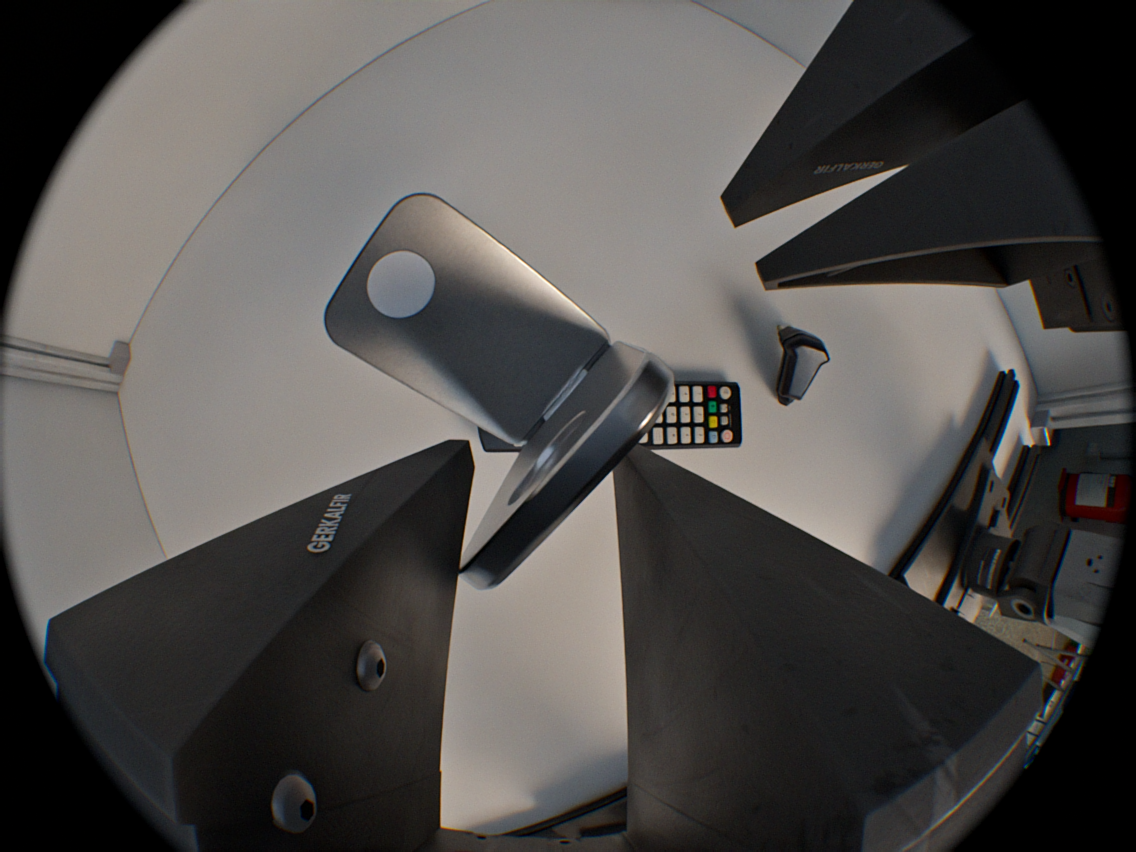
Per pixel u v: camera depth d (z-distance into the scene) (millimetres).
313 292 325
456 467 82
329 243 326
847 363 295
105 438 293
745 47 314
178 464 330
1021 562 146
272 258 331
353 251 324
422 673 53
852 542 288
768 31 293
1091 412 137
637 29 323
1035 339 238
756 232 304
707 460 299
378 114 334
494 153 321
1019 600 132
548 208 315
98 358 290
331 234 327
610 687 295
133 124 118
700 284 305
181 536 327
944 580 243
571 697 296
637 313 307
